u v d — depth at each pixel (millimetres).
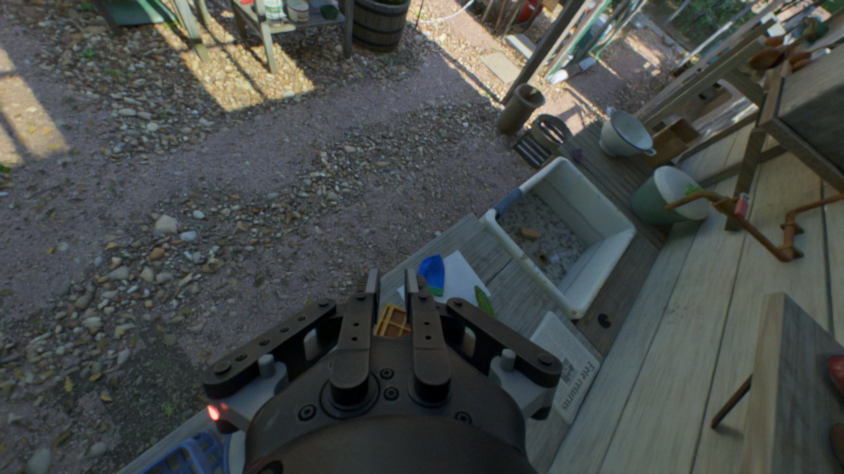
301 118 1887
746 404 453
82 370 1051
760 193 930
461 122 2401
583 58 3868
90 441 986
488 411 75
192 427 460
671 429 501
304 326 109
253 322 1290
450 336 132
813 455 271
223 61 1913
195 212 1417
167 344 1161
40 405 984
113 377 1064
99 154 1399
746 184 771
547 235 1179
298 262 1471
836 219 634
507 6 3381
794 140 660
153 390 1088
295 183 1672
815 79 706
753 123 1544
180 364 1148
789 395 298
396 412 74
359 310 122
